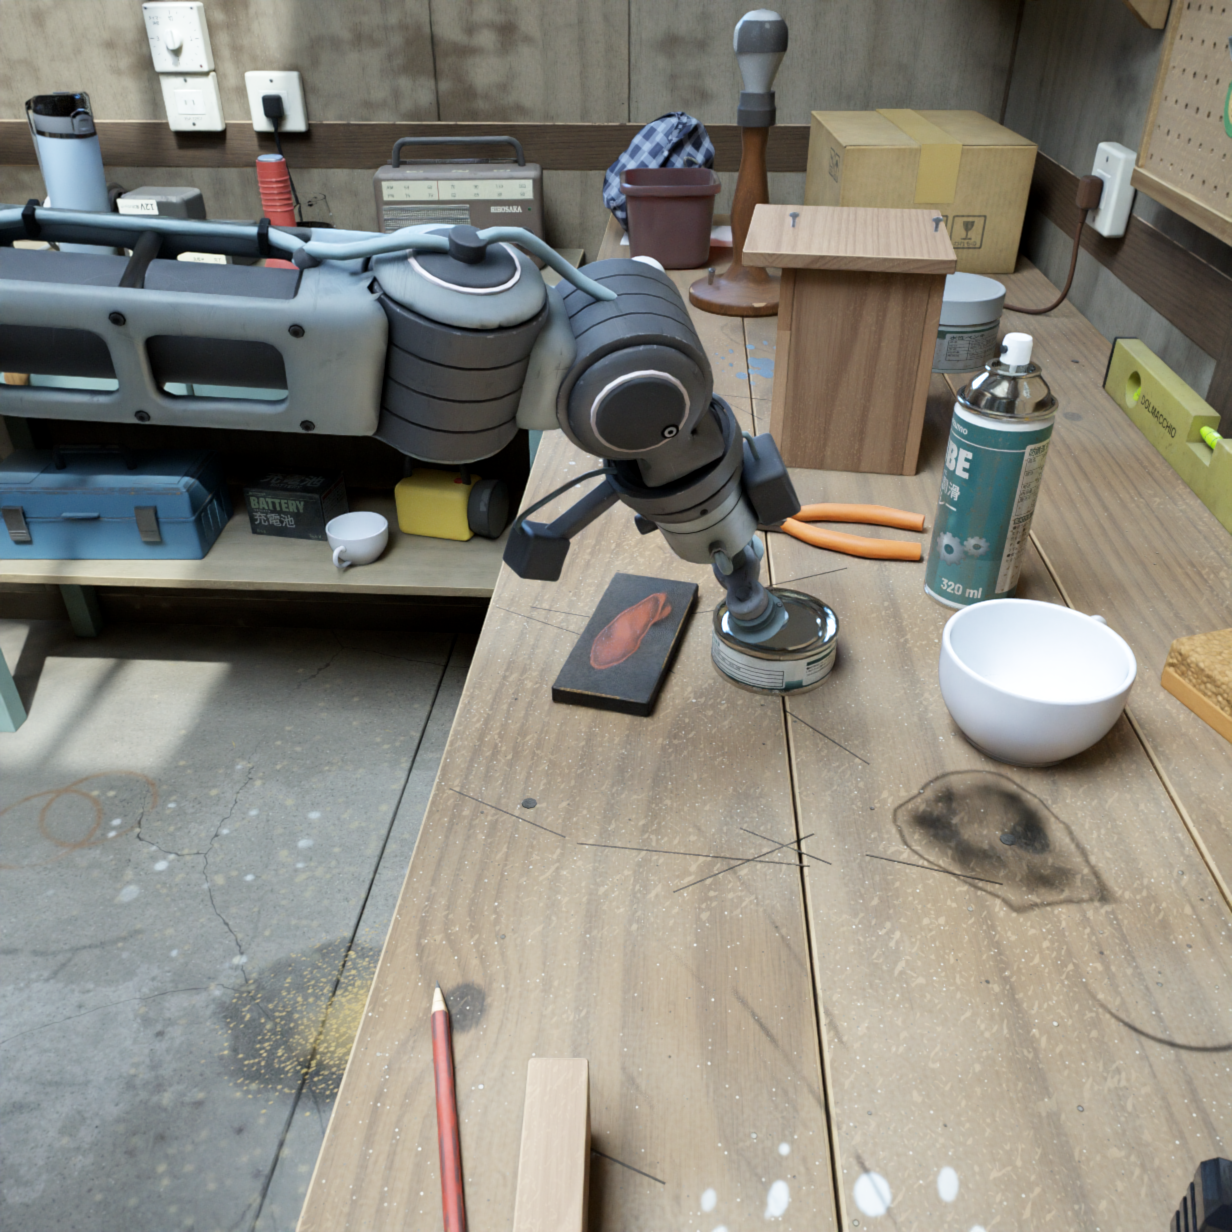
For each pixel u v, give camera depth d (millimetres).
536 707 637
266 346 425
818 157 1526
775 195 1722
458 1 1603
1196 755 598
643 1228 382
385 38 1636
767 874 524
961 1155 405
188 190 1634
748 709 635
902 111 1565
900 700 642
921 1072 434
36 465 1807
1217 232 879
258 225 438
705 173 1547
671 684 656
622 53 1627
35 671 2114
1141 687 652
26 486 1743
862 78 1624
